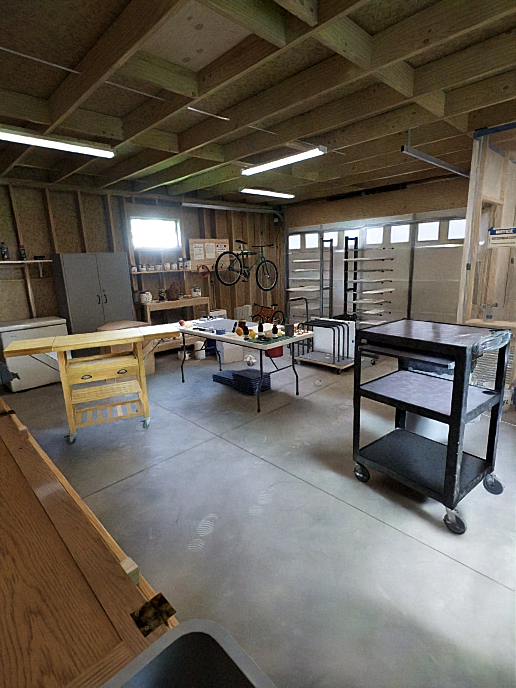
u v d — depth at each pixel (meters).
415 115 3.202
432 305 5.815
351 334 4.850
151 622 0.572
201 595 1.670
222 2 1.631
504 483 2.388
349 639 1.457
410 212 5.837
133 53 1.949
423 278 5.837
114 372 3.165
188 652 0.465
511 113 3.205
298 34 1.864
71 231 5.239
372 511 2.170
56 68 2.419
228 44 2.140
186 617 1.571
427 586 1.674
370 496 2.304
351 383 4.344
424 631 1.479
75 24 1.988
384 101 2.786
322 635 1.476
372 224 6.282
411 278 5.968
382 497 2.291
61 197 5.092
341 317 5.949
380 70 2.299
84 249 5.312
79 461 2.848
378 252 6.300
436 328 2.224
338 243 6.837
